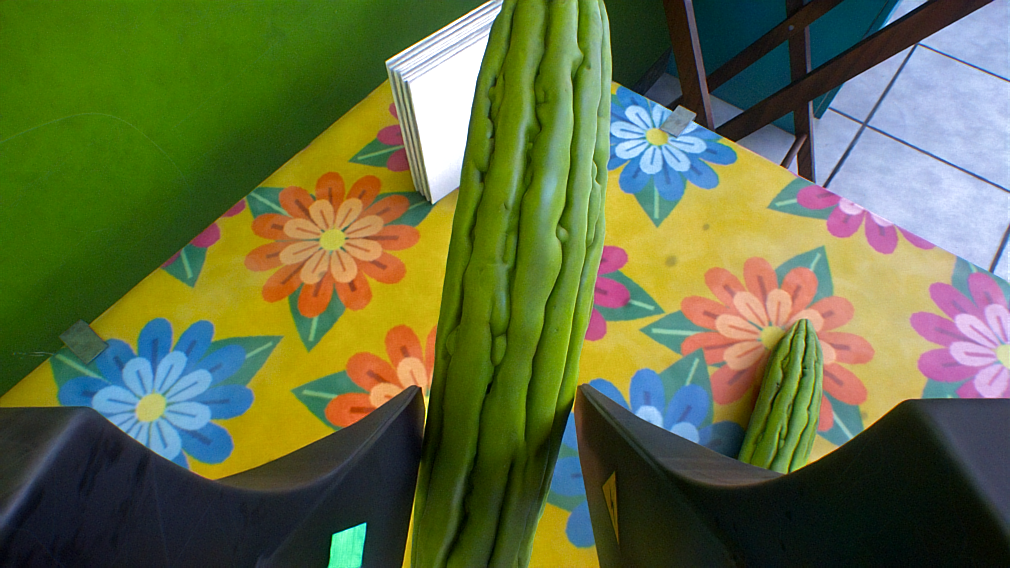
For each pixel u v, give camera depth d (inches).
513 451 4.97
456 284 5.08
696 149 18.97
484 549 5.12
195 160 20.69
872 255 17.02
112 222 19.39
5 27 14.14
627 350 15.66
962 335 15.80
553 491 13.95
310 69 22.66
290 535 2.39
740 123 34.92
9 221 16.71
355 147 19.11
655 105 19.91
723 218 17.67
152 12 16.71
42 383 15.32
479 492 5.06
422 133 15.28
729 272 16.78
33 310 18.84
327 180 18.46
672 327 15.97
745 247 17.18
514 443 4.96
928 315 16.09
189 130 19.82
